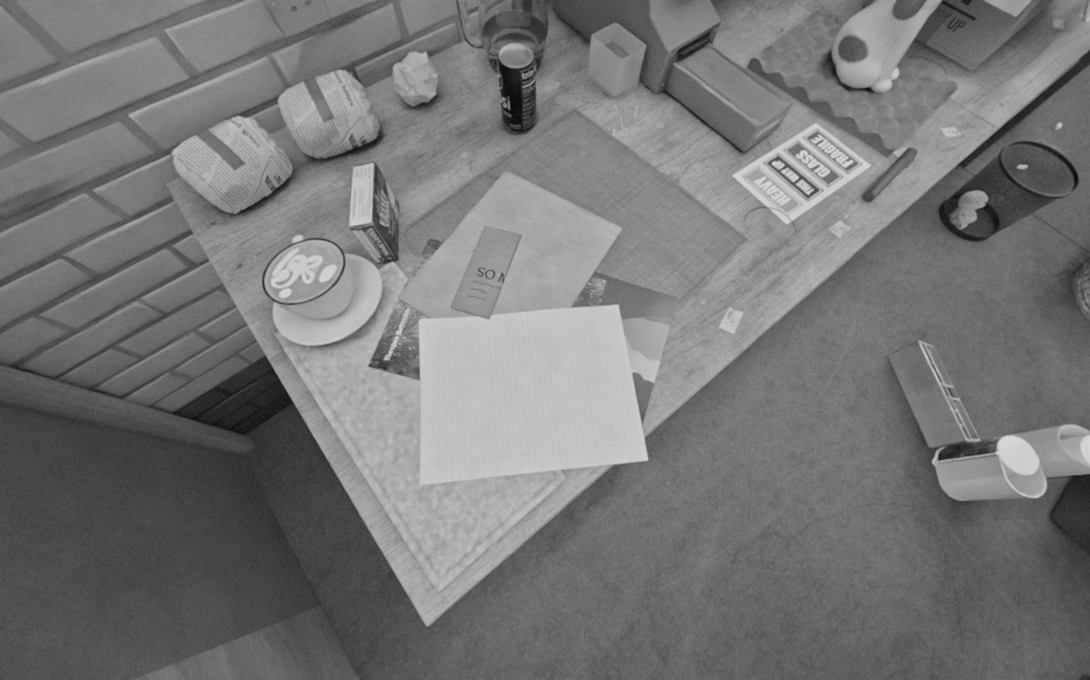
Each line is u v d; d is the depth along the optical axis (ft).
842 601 4.107
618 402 1.856
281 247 2.135
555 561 4.195
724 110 2.347
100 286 2.552
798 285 2.103
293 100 2.105
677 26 2.353
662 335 1.981
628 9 2.379
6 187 1.973
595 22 2.619
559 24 2.838
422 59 2.383
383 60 2.632
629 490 4.460
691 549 4.257
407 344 1.930
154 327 2.980
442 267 2.077
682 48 2.389
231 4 2.006
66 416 2.817
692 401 4.837
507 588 4.100
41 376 2.659
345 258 1.802
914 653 3.957
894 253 5.656
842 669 3.900
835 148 2.448
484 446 1.762
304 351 1.912
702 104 2.435
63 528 2.328
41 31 1.706
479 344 1.927
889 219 2.268
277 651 3.143
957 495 4.407
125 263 2.554
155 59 1.974
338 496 4.388
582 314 2.002
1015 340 5.200
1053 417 4.840
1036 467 3.938
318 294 1.723
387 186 2.090
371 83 2.689
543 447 1.767
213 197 2.028
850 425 4.764
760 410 4.811
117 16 1.802
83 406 2.843
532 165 2.363
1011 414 4.845
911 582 4.180
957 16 2.635
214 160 1.969
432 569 1.591
